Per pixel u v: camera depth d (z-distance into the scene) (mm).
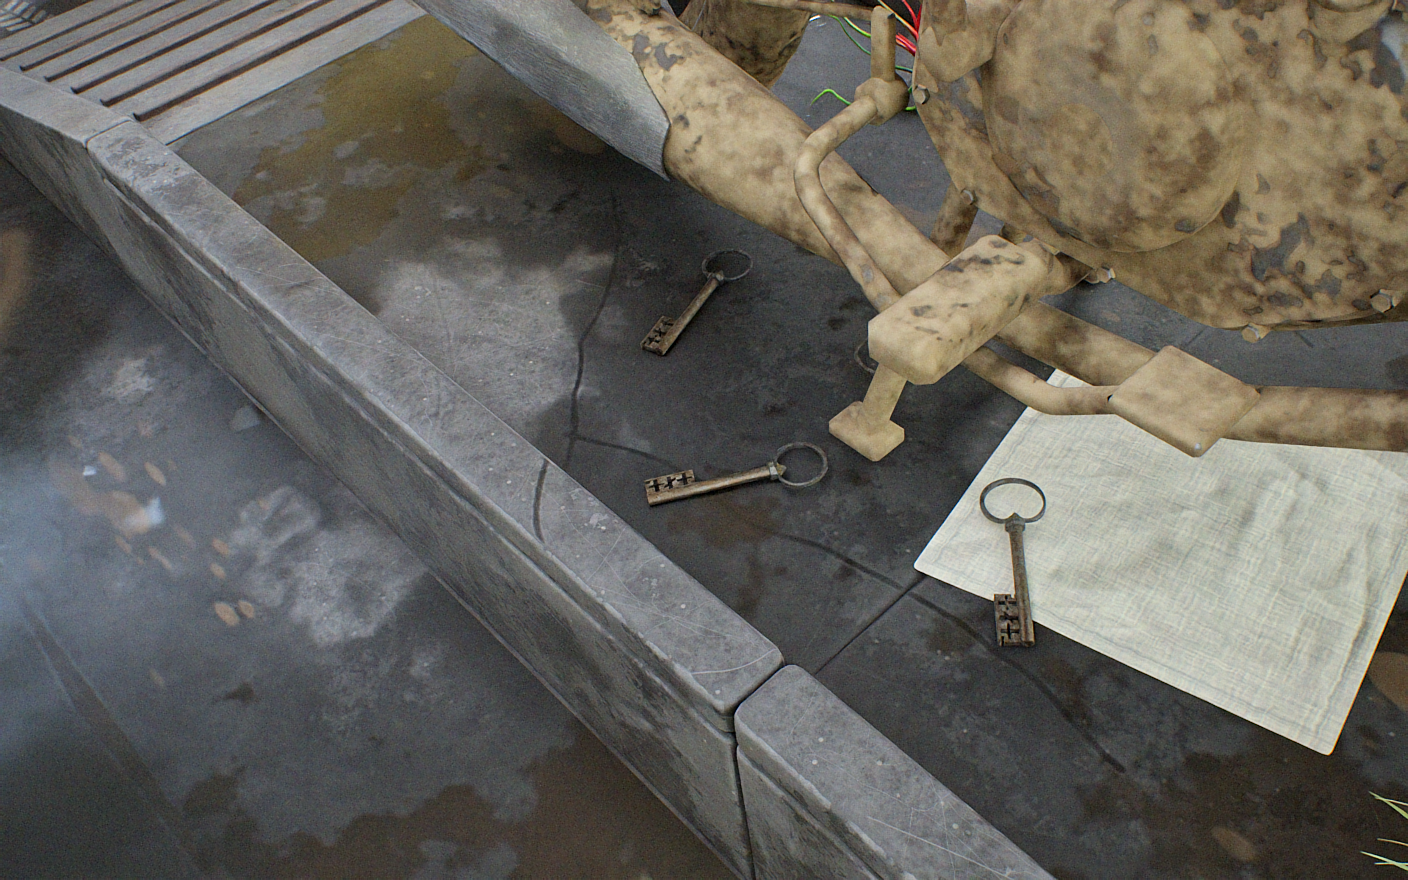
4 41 2013
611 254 1195
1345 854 756
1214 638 858
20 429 1431
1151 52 617
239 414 1417
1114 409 631
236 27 1710
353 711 1145
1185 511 931
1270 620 864
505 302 1162
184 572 1272
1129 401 627
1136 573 899
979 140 761
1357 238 612
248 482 1346
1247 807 780
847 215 820
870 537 943
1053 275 747
